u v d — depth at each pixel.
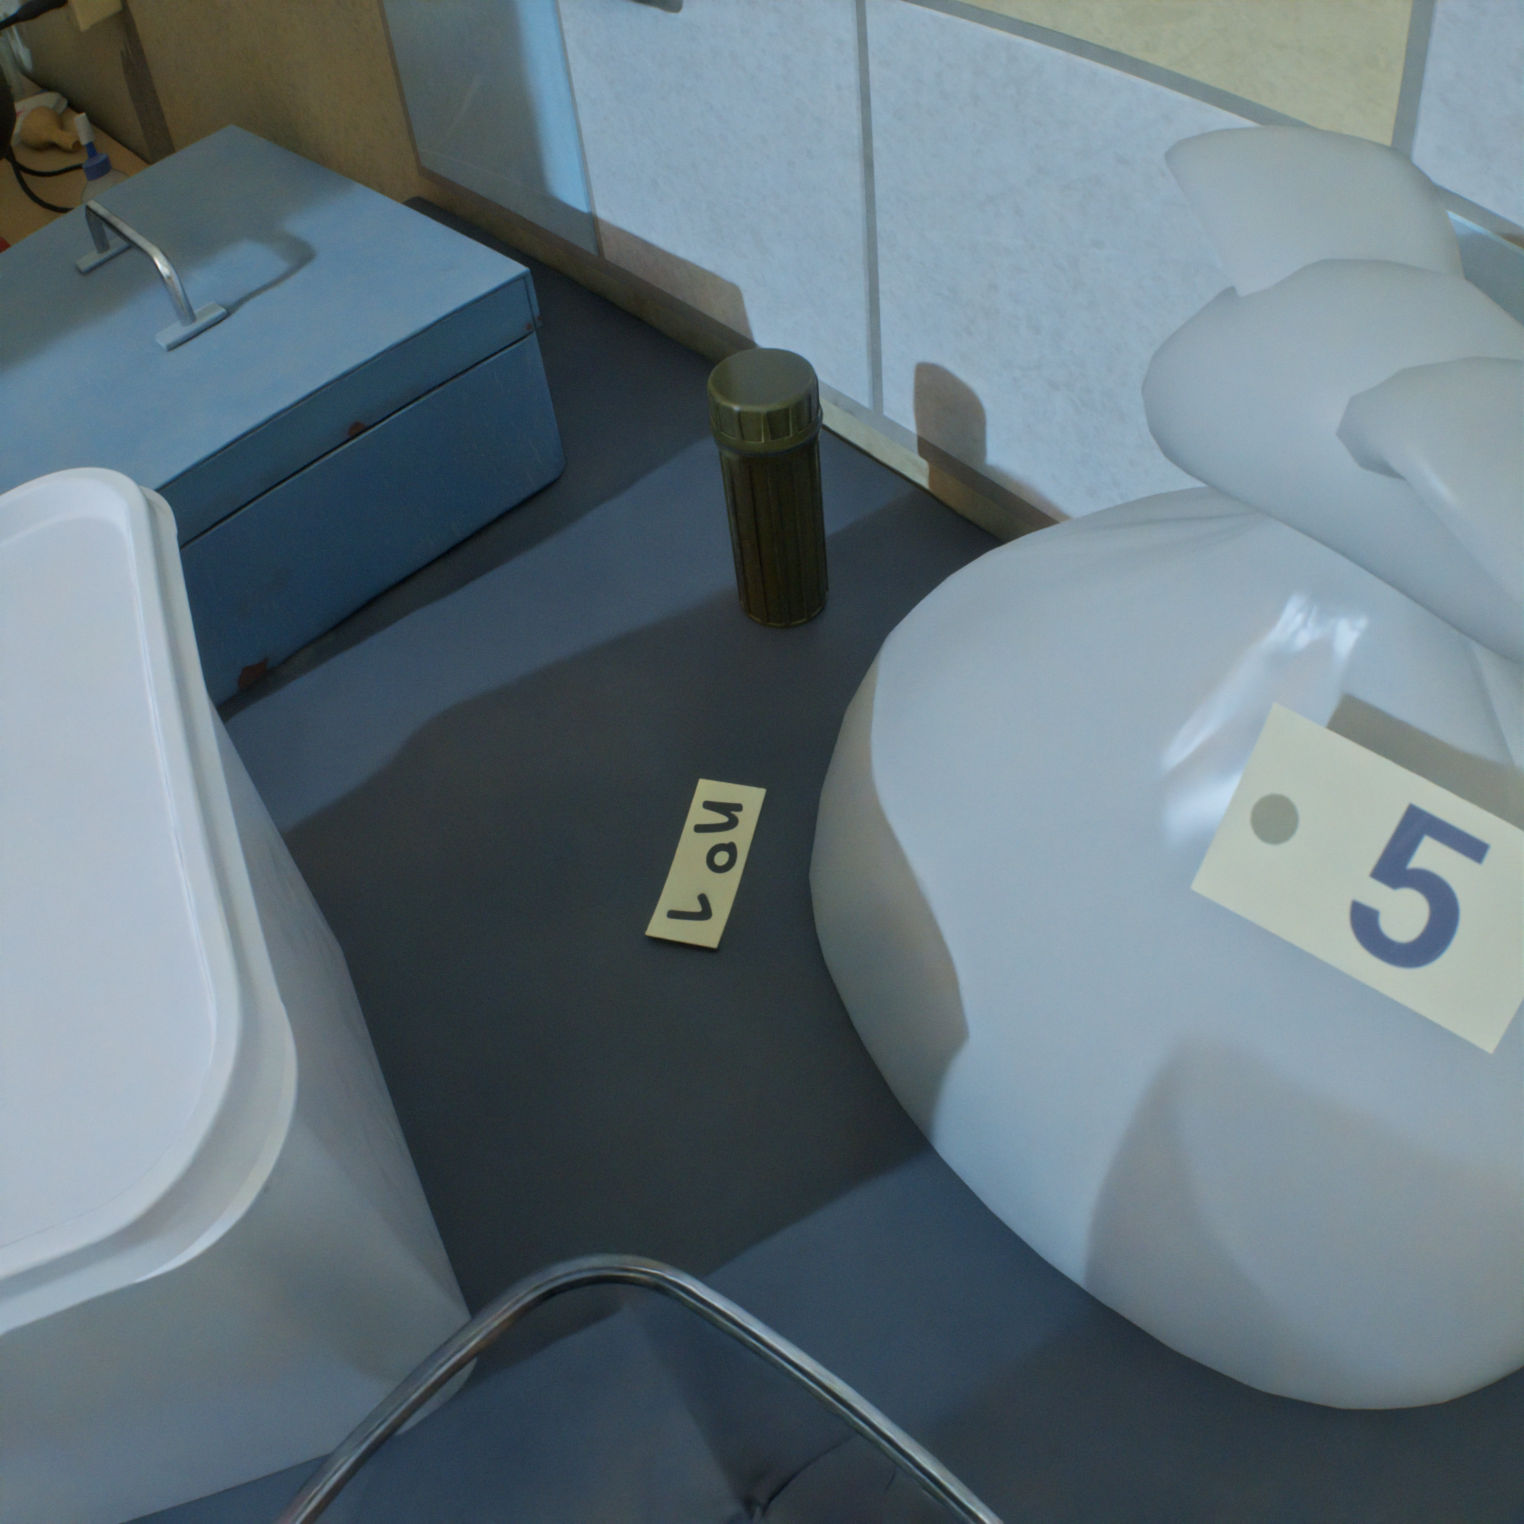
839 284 0.397
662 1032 0.313
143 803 0.184
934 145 0.328
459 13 0.472
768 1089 0.302
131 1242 0.137
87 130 0.782
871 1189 0.284
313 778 0.373
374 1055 0.309
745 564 0.381
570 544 0.428
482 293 0.377
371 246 0.407
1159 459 0.334
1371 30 0.210
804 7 0.330
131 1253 0.138
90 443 0.351
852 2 0.316
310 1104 0.195
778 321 0.436
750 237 0.419
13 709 0.200
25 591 0.220
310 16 0.597
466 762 0.372
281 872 0.272
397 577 0.416
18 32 1.299
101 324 0.400
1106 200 0.294
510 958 0.330
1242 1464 0.235
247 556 0.368
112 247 0.434
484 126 0.514
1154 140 0.271
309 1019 0.231
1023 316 0.343
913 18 0.303
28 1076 0.156
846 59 0.331
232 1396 0.201
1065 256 0.317
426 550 0.419
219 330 0.383
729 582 0.410
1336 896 0.150
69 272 0.433
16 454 0.354
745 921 0.331
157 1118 0.151
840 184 0.367
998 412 0.375
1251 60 0.237
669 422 0.466
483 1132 0.299
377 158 0.637
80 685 0.202
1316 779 0.150
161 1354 0.176
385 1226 0.215
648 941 0.330
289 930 0.251
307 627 0.400
